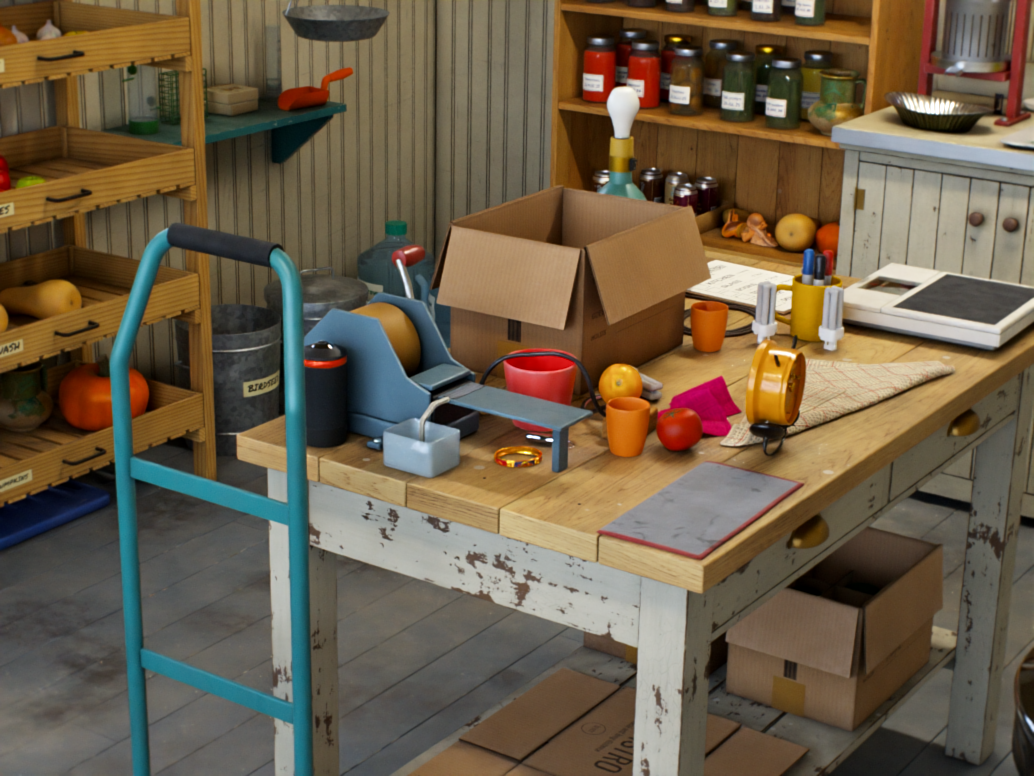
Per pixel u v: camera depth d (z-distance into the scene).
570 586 2.518
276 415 5.041
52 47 4.076
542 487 2.561
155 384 4.762
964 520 4.659
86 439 4.391
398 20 5.801
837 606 3.165
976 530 3.436
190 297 4.582
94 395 4.574
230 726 3.648
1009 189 4.420
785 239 5.139
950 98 4.964
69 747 3.563
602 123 5.576
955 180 4.489
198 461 4.764
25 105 4.672
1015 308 3.216
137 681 2.666
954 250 4.536
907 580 3.274
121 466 2.561
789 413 2.677
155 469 2.537
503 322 2.952
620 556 2.399
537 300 2.866
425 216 6.114
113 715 3.680
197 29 4.420
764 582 2.598
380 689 3.797
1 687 3.777
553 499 2.522
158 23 4.316
